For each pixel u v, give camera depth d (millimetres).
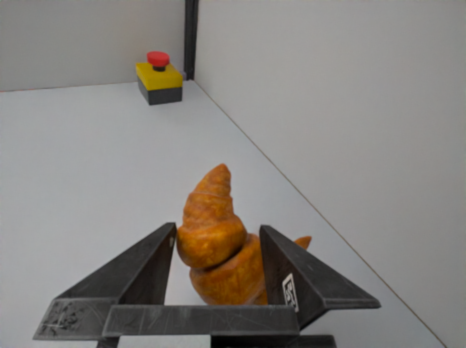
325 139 270
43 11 333
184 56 486
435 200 195
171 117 406
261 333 58
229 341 63
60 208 249
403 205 217
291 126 310
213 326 58
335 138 258
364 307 69
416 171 200
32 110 353
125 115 386
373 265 264
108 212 256
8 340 169
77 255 219
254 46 326
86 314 61
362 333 217
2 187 254
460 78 161
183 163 332
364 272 262
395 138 206
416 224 213
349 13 209
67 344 174
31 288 195
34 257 211
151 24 416
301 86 277
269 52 305
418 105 186
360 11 201
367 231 258
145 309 59
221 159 353
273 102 326
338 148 259
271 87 321
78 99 394
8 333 172
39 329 58
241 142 392
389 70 195
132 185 288
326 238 285
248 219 284
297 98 288
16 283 195
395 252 237
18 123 328
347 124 241
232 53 374
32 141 309
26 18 328
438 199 193
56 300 63
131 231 246
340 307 68
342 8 213
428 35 169
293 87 288
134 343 54
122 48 418
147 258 94
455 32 157
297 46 266
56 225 236
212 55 427
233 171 339
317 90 260
